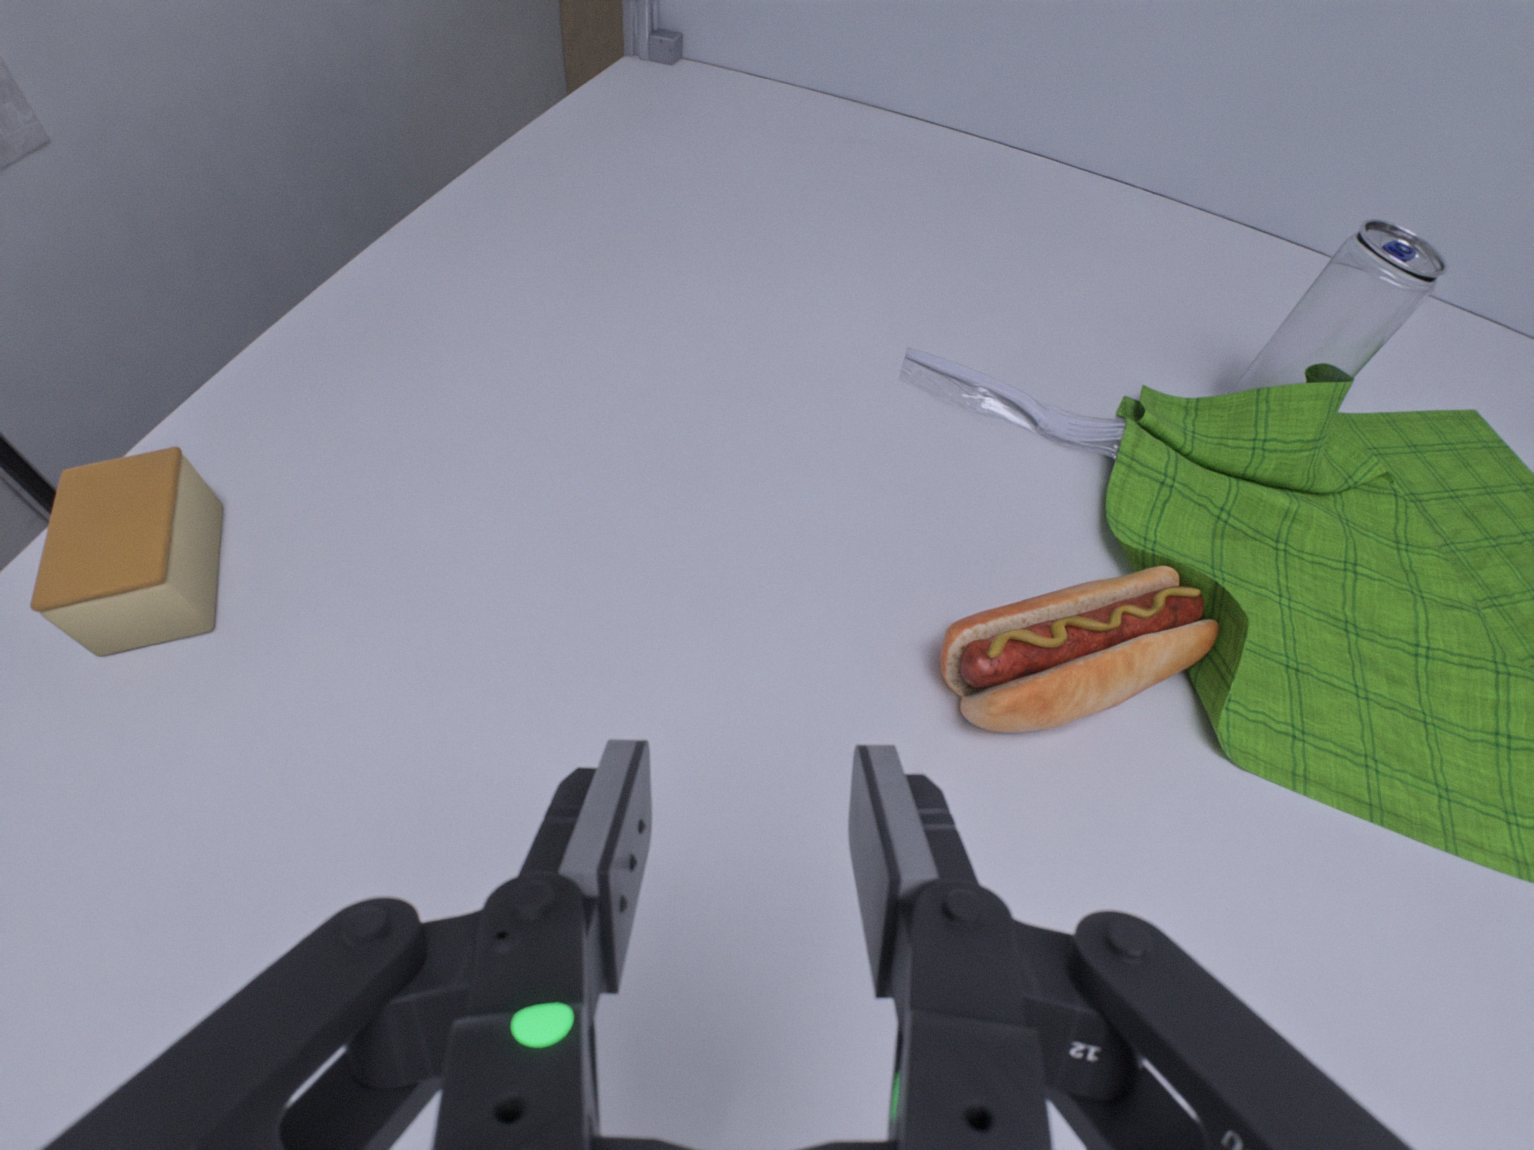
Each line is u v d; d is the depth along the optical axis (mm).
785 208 600
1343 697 385
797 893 304
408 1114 78
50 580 290
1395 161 597
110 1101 56
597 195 585
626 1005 273
